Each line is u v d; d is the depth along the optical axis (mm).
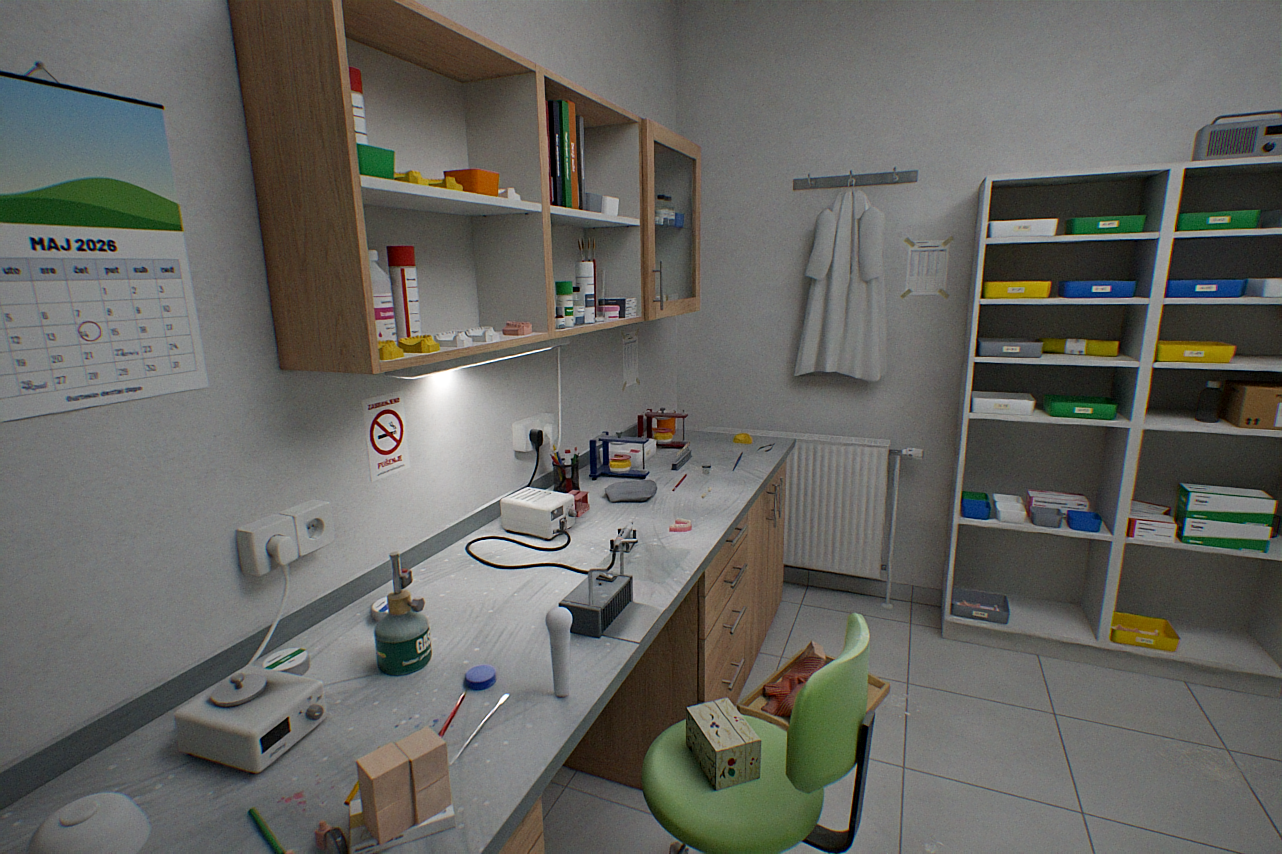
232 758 912
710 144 2905
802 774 1044
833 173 2735
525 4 1833
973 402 2434
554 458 2041
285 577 1188
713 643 1815
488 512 1814
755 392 3061
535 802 957
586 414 2351
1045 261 2486
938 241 2637
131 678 1016
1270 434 2105
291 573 1266
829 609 2930
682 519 1773
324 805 860
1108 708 2247
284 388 1223
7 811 863
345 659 1186
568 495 1750
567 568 1524
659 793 1242
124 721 994
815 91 2697
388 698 1074
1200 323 2345
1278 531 2328
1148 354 2184
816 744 1045
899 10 2525
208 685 1111
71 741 932
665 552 1608
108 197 938
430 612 1345
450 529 1668
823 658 2400
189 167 1040
